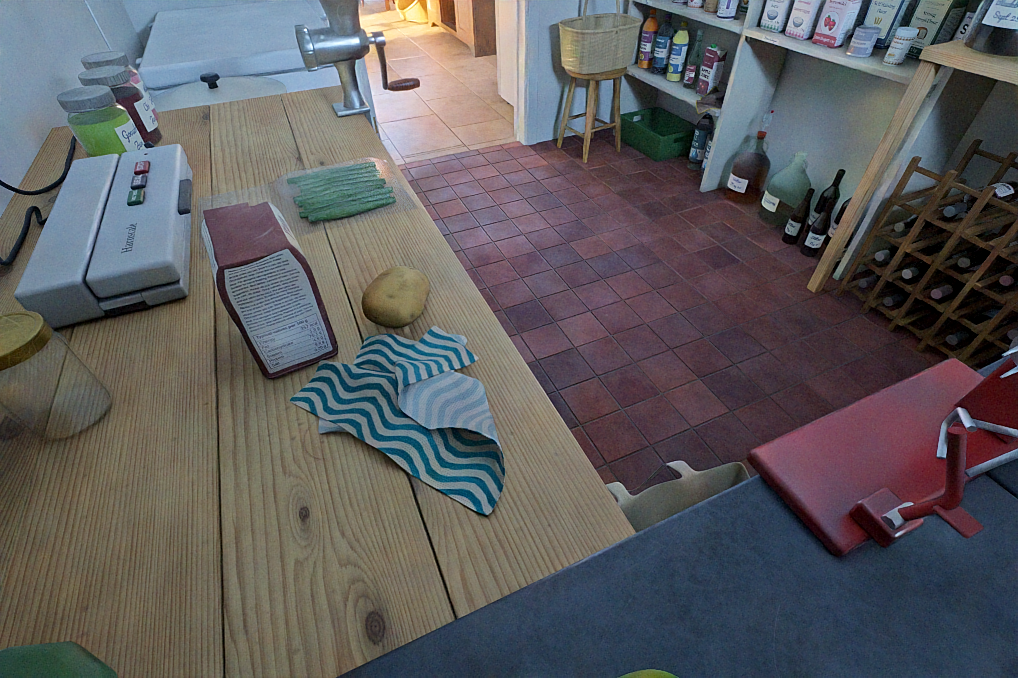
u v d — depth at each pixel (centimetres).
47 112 102.5
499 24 324.7
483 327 55.9
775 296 196.2
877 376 165.3
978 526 29.3
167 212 64.3
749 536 36.2
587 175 273.9
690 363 171.1
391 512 40.2
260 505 40.8
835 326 183.2
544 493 41.1
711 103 235.6
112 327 57.0
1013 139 162.9
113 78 85.3
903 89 187.3
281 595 35.7
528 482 41.9
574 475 42.3
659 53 263.6
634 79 292.8
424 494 41.2
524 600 33.3
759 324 184.7
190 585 36.3
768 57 219.9
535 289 202.1
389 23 542.0
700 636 31.6
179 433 46.1
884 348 174.6
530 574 36.5
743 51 212.5
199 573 36.9
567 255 219.0
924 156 171.0
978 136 171.0
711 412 155.9
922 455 38.9
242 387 50.1
